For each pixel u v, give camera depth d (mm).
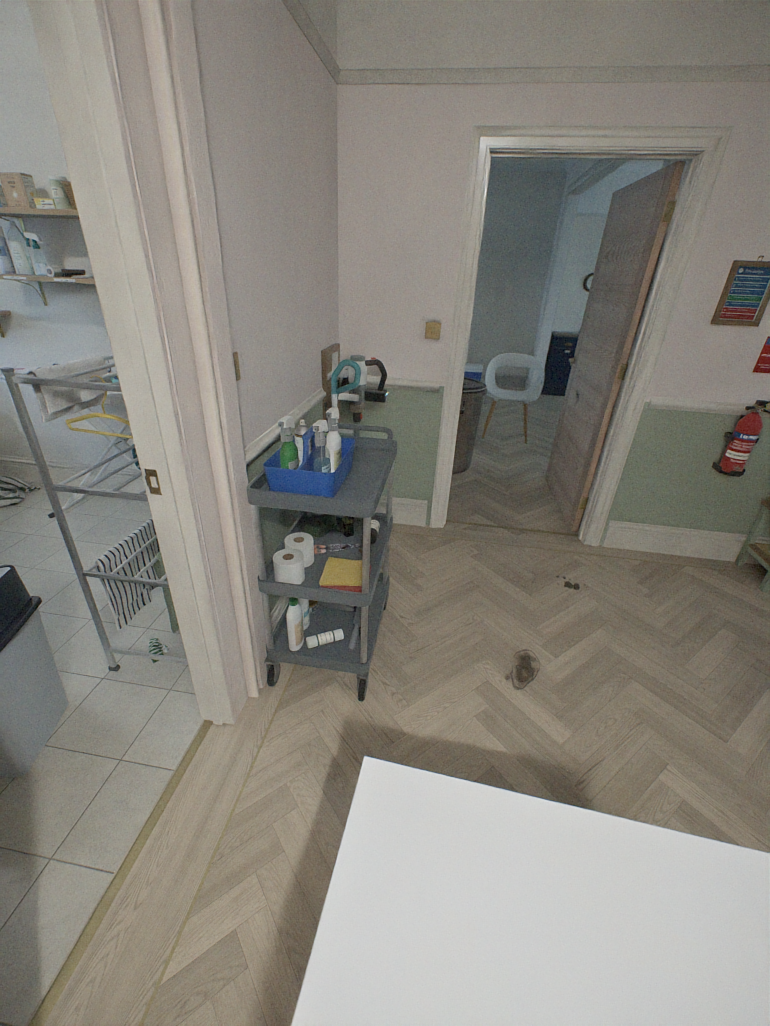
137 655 1798
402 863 598
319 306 2141
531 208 5917
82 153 861
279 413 1785
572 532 3048
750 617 2335
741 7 1733
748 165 1943
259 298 1493
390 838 624
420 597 2373
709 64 1818
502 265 6275
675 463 2594
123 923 1159
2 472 3413
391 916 549
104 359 1599
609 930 545
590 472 2830
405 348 2531
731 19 1751
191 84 957
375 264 2354
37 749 1531
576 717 1759
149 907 1190
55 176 2270
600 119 1949
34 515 2965
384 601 2055
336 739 1636
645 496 2716
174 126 926
